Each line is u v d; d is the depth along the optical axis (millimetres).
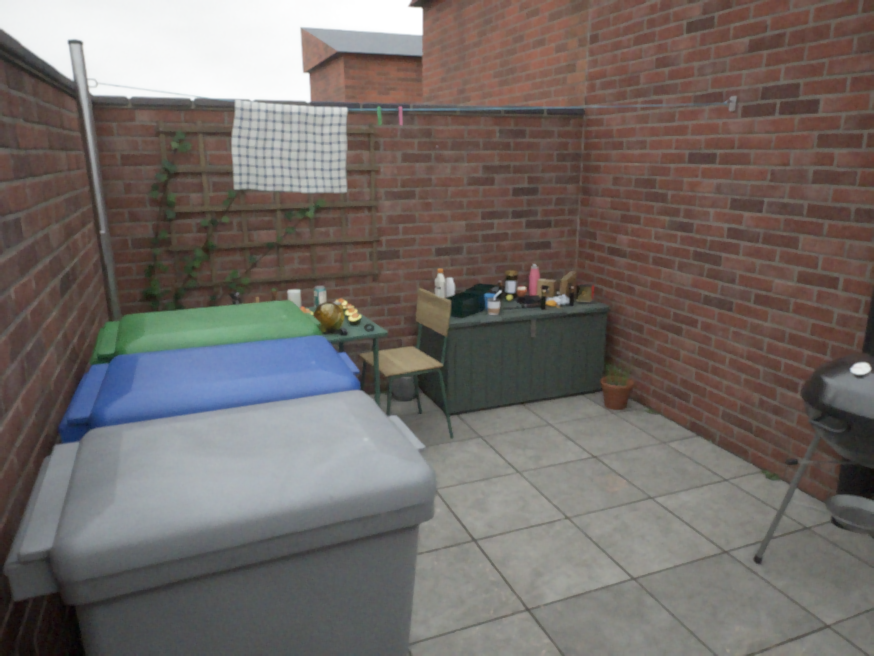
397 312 4248
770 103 3024
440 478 3207
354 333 3125
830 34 2719
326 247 3964
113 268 2352
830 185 2789
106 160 3410
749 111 3138
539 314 3990
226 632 1091
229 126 3592
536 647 2108
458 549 2633
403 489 1133
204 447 1222
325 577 1139
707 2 3308
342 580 1155
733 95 3215
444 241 4247
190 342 1963
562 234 4570
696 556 2583
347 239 3977
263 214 3775
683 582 2425
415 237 4165
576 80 4436
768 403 3211
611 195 4209
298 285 3960
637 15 3803
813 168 2855
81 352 2243
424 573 2481
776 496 3029
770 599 2332
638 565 2526
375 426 1326
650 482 3160
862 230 2675
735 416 3419
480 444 3578
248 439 1255
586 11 4252
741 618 2237
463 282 4373
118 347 1904
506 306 4164
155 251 3575
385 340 4266
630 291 4128
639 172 3930
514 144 4259
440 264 4277
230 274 3759
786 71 2928
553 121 4324
